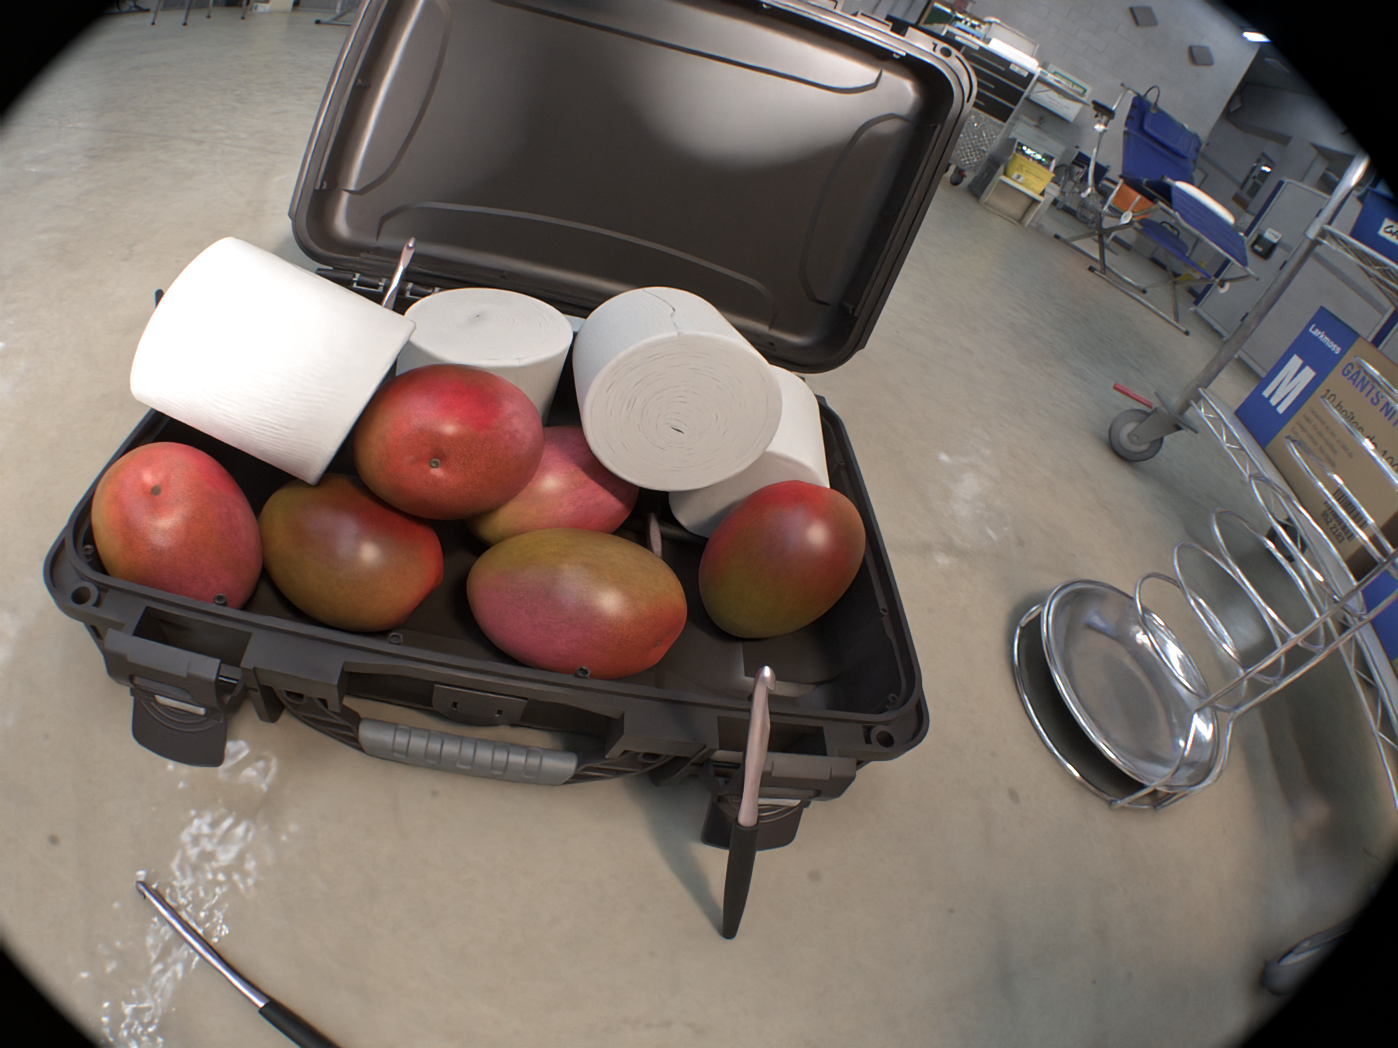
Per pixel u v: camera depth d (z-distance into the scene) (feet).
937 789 1.399
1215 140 22.661
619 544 1.224
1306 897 1.418
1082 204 22.514
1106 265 11.047
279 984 0.734
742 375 1.205
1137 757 1.607
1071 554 2.326
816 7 1.272
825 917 1.109
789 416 1.545
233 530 0.952
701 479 1.326
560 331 1.419
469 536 1.483
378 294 1.561
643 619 1.155
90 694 0.926
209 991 0.674
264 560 1.091
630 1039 0.849
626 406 1.206
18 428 1.214
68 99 3.118
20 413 1.244
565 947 0.945
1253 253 12.765
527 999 0.858
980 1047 0.940
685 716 1.028
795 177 1.683
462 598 1.364
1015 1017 1.003
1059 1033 0.980
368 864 0.940
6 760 0.759
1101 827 1.442
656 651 1.235
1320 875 1.512
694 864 1.126
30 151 2.303
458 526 1.492
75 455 1.242
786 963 1.021
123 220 1.999
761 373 1.209
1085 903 1.257
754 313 1.890
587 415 1.209
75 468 1.220
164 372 0.850
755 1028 0.911
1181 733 1.713
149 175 2.341
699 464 1.303
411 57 1.362
